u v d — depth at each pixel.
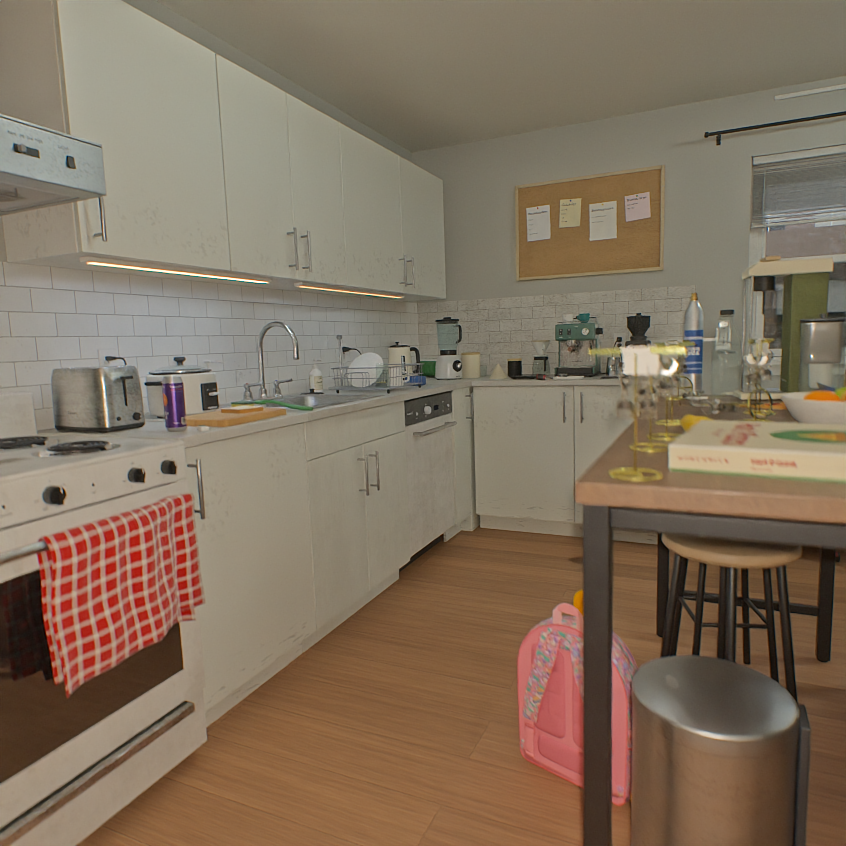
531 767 1.696
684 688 1.121
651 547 3.422
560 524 3.683
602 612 0.980
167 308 2.441
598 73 3.154
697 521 0.912
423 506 3.198
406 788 1.633
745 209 3.556
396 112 3.587
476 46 2.819
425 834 1.478
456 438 3.561
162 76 1.983
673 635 2.198
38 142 1.494
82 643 1.319
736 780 1.012
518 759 1.730
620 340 3.892
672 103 3.599
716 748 1.012
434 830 1.489
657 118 3.682
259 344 2.755
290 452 2.165
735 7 2.561
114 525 1.386
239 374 2.819
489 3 2.464
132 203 1.892
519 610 2.684
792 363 1.975
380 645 2.415
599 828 1.029
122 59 1.850
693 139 3.618
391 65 2.981
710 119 3.570
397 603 2.801
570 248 3.972
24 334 1.939
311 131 2.712
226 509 1.885
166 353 2.442
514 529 3.806
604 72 3.145
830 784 1.593
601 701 0.999
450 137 4.057
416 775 1.681
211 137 2.180
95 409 1.840
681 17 2.626
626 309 3.890
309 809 1.571
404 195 3.527
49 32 1.688
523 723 1.719
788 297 1.986
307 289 3.111
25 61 1.740
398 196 3.461
